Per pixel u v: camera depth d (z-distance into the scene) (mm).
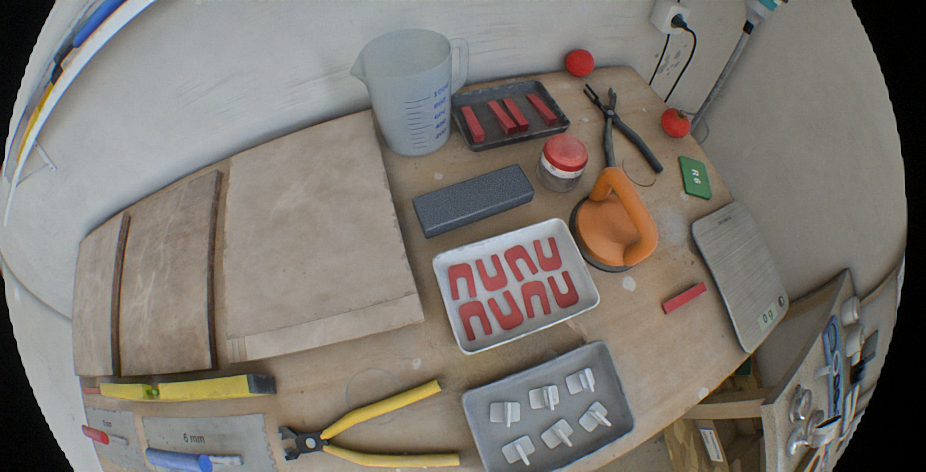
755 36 531
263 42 349
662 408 287
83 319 290
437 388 304
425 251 393
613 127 493
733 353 305
